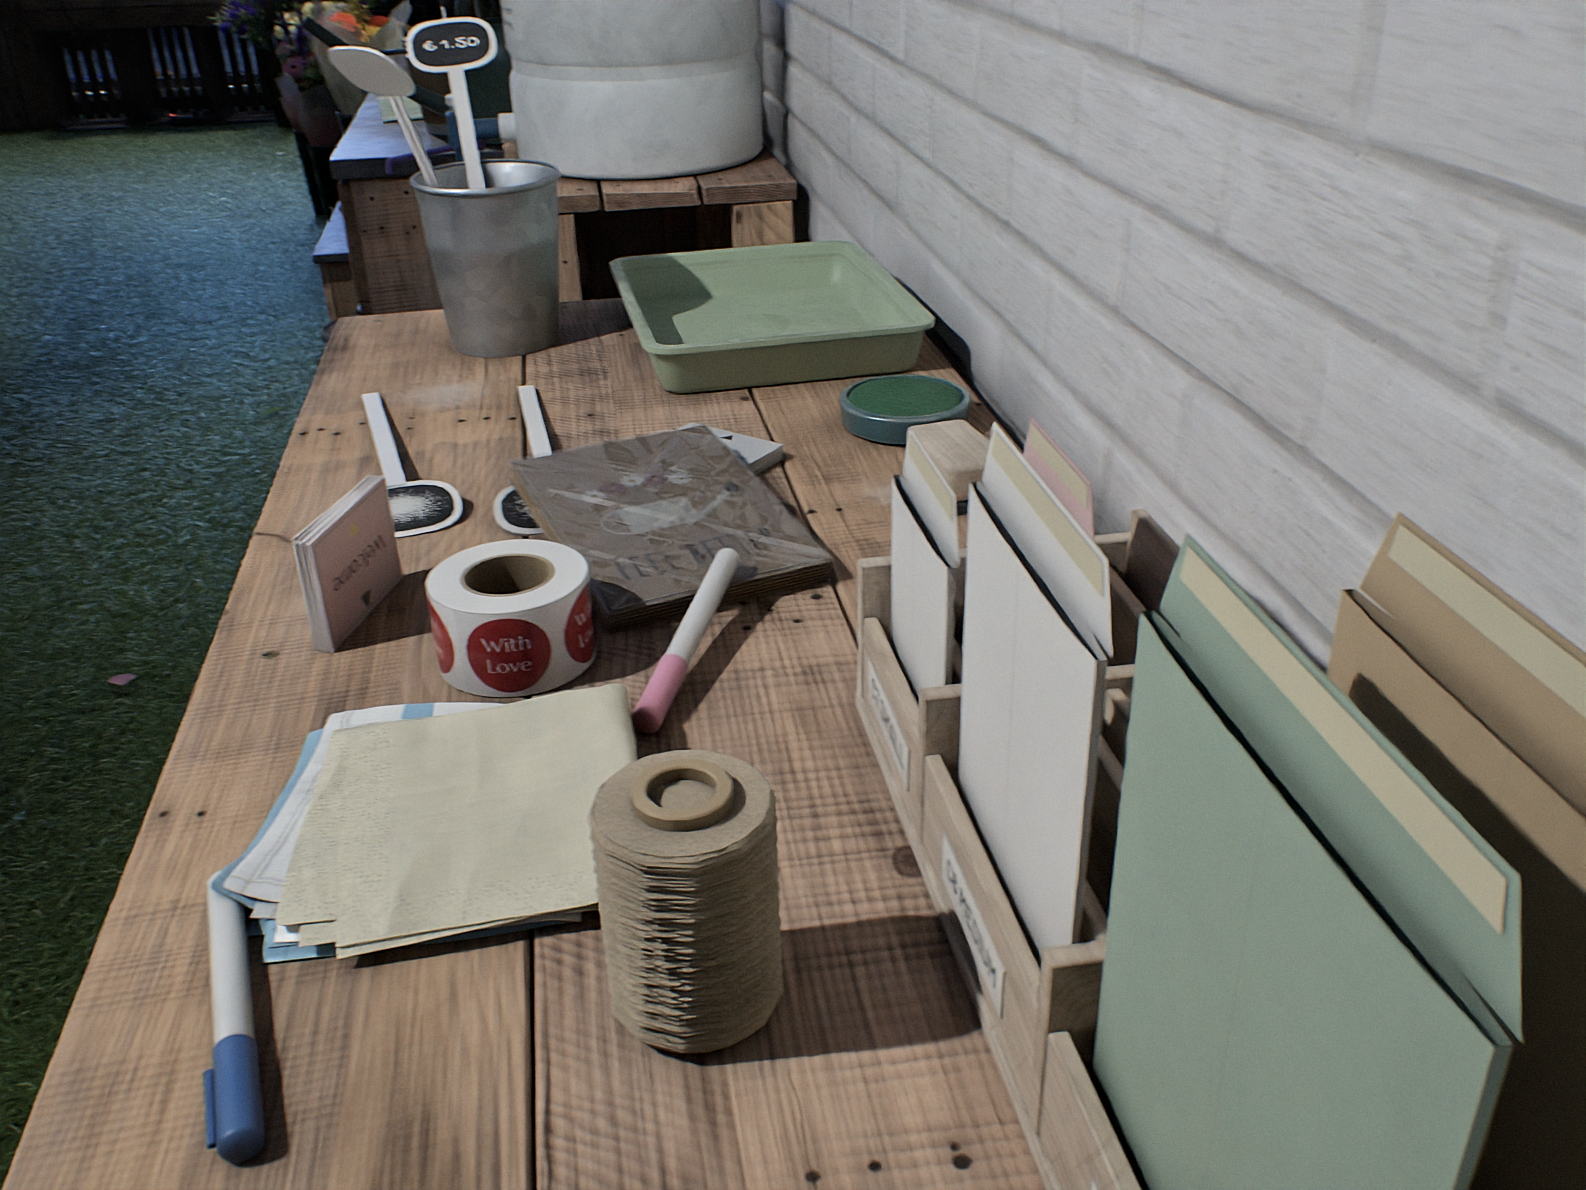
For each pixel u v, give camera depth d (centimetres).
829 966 49.0
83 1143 42.9
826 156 151.2
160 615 260.9
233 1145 41.6
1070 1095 38.0
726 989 43.9
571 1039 46.2
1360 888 24.8
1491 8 43.5
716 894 42.1
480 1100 44.1
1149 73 69.3
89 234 522.7
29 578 277.5
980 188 97.3
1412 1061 22.7
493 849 52.3
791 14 163.0
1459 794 29.0
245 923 51.6
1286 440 59.5
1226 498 64.8
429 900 50.4
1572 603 42.8
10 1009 174.2
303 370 382.9
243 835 56.2
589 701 58.8
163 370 386.4
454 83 108.1
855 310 115.2
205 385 373.2
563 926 51.1
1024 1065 42.3
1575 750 26.3
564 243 159.5
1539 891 26.8
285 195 575.6
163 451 332.4
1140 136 70.4
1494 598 28.1
